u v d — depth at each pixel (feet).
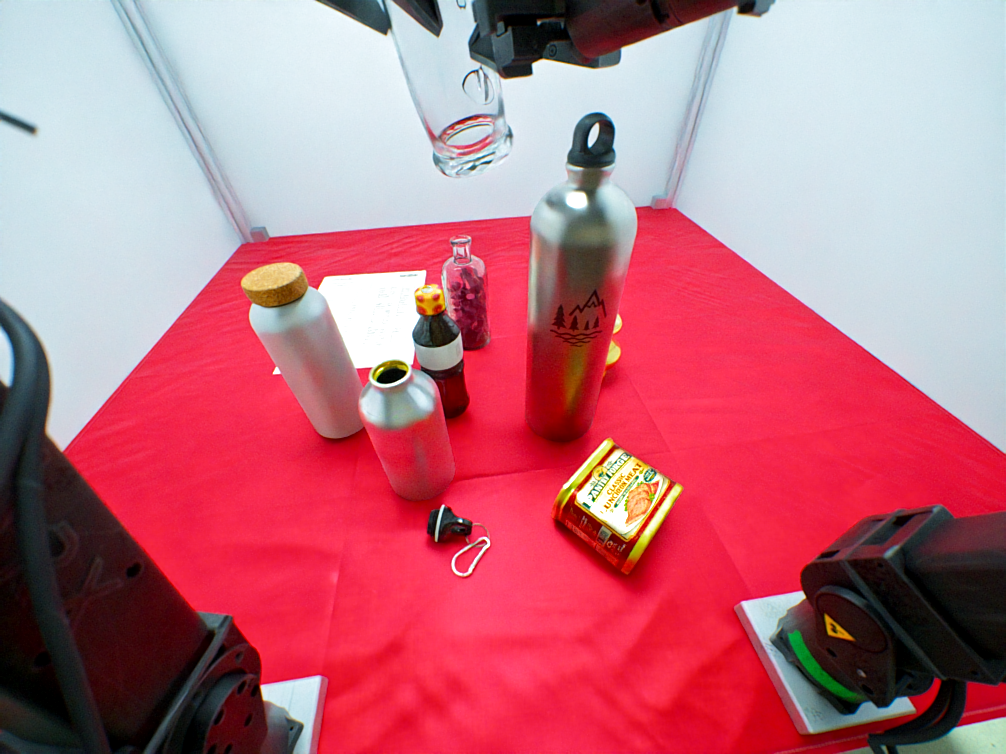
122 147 1.954
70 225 1.642
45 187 1.558
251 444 1.505
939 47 1.424
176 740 0.537
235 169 2.668
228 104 2.416
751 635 0.977
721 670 0.945
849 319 1.875
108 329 1.760
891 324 1.693
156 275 2.076
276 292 1.068
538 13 0.724
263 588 1.115
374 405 1.016
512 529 1.223
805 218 2.046
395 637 1.016
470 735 0.872
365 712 0.906
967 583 0.543
